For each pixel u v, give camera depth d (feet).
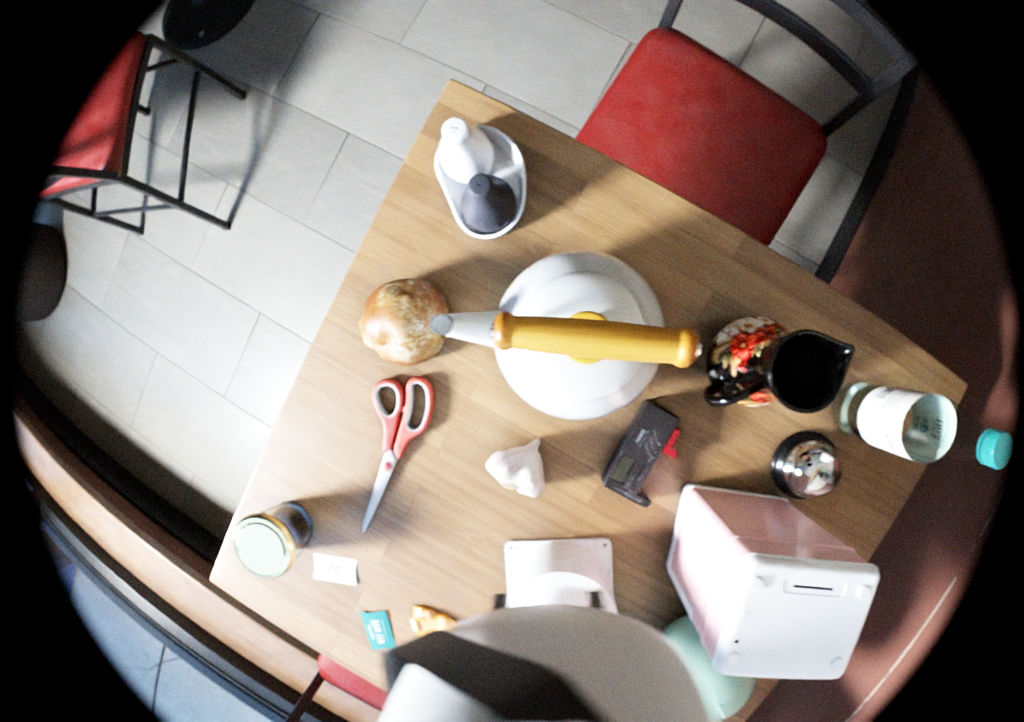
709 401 1.318
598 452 1.703
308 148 4.159
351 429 1.775
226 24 4.066
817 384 1.221
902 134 3.357
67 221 4.459
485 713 0.231
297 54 4.098
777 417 1.639
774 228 2.473
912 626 1.486
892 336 1.579
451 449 1.748
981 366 1.770
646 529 1.712
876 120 3.709
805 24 1.955
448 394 1.732
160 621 3.454
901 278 2.680
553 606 0.338
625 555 1.726
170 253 4.362
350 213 4.176
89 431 4.627
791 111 2.403
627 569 1.730
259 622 3.532
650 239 1.628
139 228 4.305
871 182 3.576
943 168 2.614
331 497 1.805
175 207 3.584
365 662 1.858
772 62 3.755
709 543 1.349
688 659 1.424
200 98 4.209
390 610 1.825
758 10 2.060
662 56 2.428
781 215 2.463
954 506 1.600
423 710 0.250
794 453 1.572
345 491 1.798
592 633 0.299
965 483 1.596
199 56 4.177
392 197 1.690
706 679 1.367
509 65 3.954
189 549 4.232
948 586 1.418
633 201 1.622
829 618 1.079
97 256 4.447
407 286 1.565
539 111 3.969
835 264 3.593
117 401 4.554
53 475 3.605
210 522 4.561
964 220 2.243
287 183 4.202
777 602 1.087
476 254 1.682
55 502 3.623
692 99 2.419
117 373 4.527
